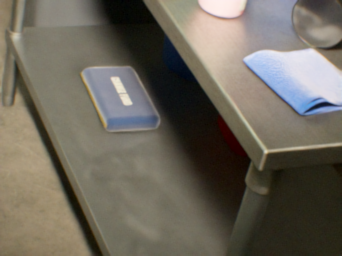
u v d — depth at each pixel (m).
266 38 1.623
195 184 2.303
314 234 2.243
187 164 2.361
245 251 1.530
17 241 2.384
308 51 1.606
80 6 2.845
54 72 2.570
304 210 2.308
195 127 2.497
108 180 2.248
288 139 1.391
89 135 2.375
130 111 2.416
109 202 2.185
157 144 2.402
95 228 2.123
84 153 2.312
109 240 2.083
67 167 2.276
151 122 2.419
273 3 1.735
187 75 2.664
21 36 2.682
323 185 2.406
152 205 2.207
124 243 2.085
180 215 2.199
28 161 2.645
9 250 2.353
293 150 1.376
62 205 2.527
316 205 2.334
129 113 2.408
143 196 2.227
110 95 2.455
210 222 2.201
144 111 2.428
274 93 1.485
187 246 2.119
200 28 1.604
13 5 2.633
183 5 1.658
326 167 2.472
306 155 1.393
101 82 2.495
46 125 2.409
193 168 2.353
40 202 2.519
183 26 1.598
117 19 2.932
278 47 1.606
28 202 2.509
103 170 2.274
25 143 2.707
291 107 1.463
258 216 1.487
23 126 2.769
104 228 2.110
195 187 2.294
